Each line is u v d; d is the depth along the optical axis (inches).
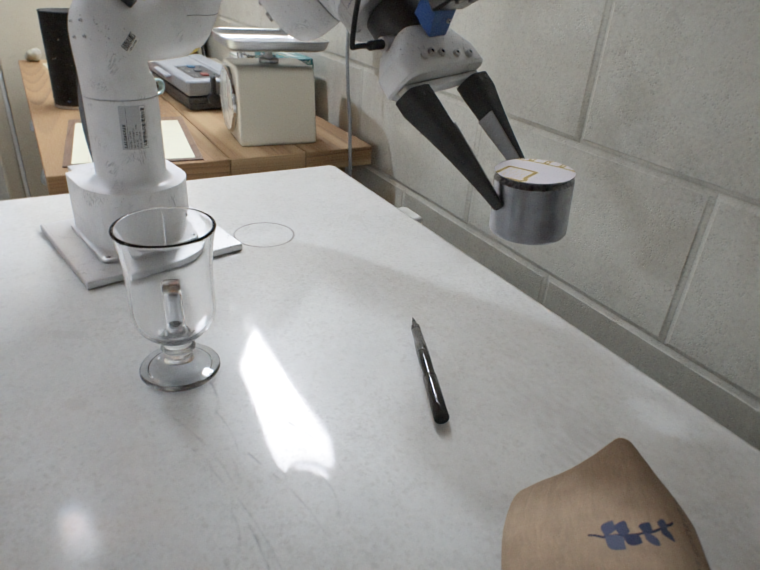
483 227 38.48
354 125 51.01
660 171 26.88
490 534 15.38
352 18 16.51
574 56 29.59
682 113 25.28
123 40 23.52
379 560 14.49
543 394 20.69
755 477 17.83
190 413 18.62
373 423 18.80
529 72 32.40
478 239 39.15
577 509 14.01
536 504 14.99
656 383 21.80
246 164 42.55
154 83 25.67
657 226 27.40
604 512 13.58
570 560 13.06
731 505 16.79
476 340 23.43
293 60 46.95
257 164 42.99
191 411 18.70
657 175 26.97
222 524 15.09
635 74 26.86
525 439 18.63
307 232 31.51
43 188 80.18
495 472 17.31
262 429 18.21
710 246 25.32
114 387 19.45
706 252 25.53
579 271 32.06
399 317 24.56
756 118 22.73
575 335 24.26
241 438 17.81
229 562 14.16
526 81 32.71
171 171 28.66
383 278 27.50
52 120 47.53
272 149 44.51
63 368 20.13
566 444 18.55
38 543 14.23
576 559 13.00
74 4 22.98
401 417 19.14
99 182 26.37
